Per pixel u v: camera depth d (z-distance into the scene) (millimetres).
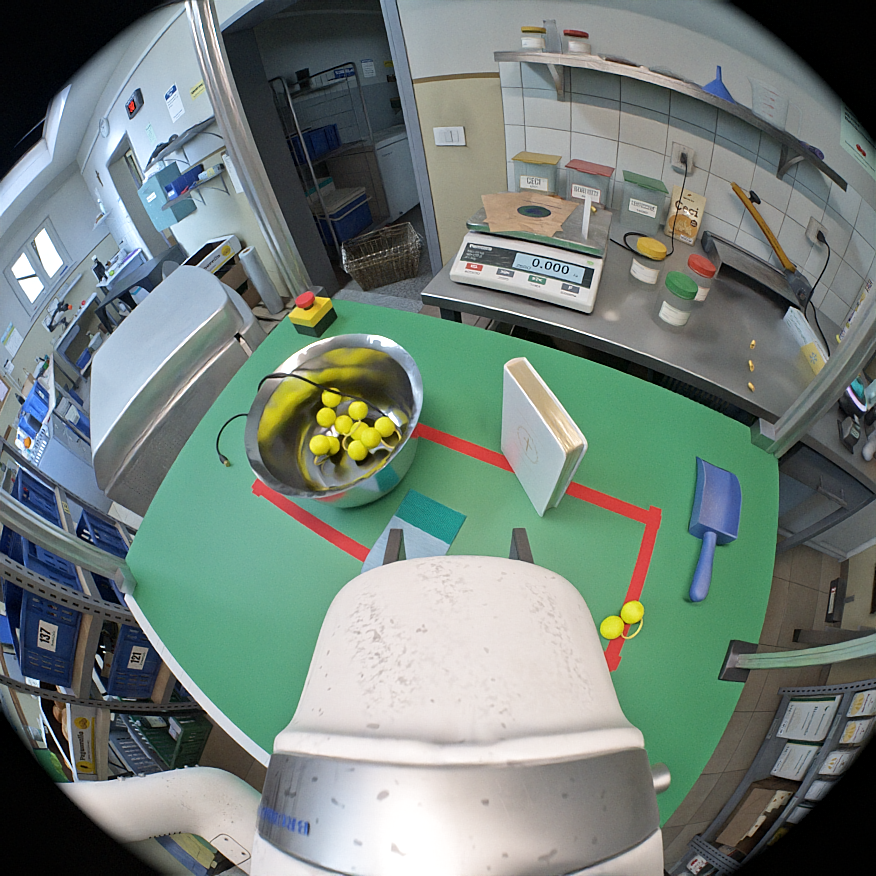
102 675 425
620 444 463
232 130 319
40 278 1415
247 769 774
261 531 458
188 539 460
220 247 1608
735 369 483
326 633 68
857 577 596
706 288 516
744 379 470
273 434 443
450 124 810
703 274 495
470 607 65
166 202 1317
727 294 597
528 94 615
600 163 736
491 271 608
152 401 598
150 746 611
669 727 247
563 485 362
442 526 435
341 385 518
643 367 917
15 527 161
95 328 2724
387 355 444
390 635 60
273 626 383
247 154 382
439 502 454
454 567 76
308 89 1432
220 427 573
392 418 525
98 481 516
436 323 629
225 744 837
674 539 381
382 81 2152
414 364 413
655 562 372
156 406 613
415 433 433
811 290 492
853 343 173
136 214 1891
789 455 495
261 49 903
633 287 614
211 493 501
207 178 1148
